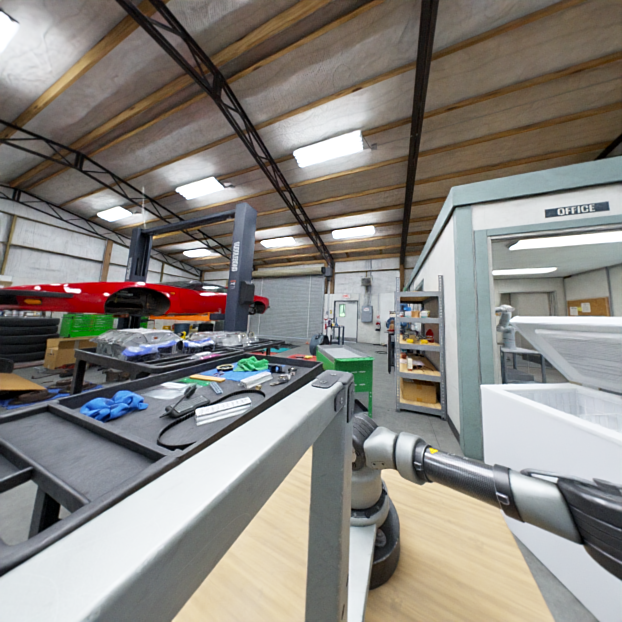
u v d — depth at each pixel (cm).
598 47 211.2
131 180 454.9
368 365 164.2
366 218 511.2
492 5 192.0
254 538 33.9
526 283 389.5
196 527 5.5
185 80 259.0
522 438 80.6
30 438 47.9
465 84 247.7
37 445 45.5
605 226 117.6
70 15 199.2
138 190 469.5
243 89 272.7
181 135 341.3
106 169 416.3
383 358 424.5
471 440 127.1
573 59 220.8
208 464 7.6
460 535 35.2
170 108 303.6
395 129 304.0
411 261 652.0
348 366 159.6
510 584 28.8
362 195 424.9
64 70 248.8
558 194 127.2
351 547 27.6
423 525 36.7
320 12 204.8
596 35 203.7
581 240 193.0
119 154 390.5
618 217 115.3
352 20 207.7
